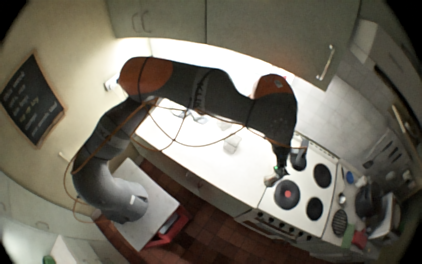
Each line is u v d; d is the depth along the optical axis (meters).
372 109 0.430
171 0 0.414
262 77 0.350
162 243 0.949
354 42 0.185
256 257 1.210
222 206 1.221
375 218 0.485
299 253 1.158
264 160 0.866
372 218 0.525
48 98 0.527
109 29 0.689
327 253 0.795
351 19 0.145
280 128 0.318
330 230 0.577
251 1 0.304
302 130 0.909
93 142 0.375
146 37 0.656
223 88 0.332
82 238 0.767
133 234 0.645
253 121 0.328
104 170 0.450
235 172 0.829
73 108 0.766
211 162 0.864
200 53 0.936
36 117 0.475
